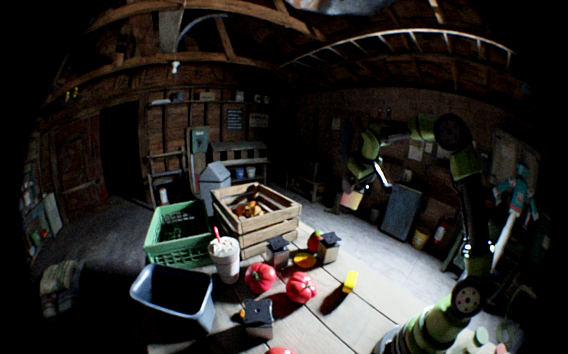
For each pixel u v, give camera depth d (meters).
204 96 2.472
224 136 3.299
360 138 2.570
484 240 0.122
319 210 2.936
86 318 0.378
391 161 2.299
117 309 0.702
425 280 1.349
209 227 0.552
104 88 1.179
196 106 2.677
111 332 0.480
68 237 0.998
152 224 0.526
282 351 0.250
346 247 1.973
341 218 2.698
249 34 1.928
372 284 0.507
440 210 1.769
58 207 0.955
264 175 3.787
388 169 2.392
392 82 1.949
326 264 0.609
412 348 0.176
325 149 3.426
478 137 1.057
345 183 0.471
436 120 0.182
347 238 2.159
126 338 0.530
